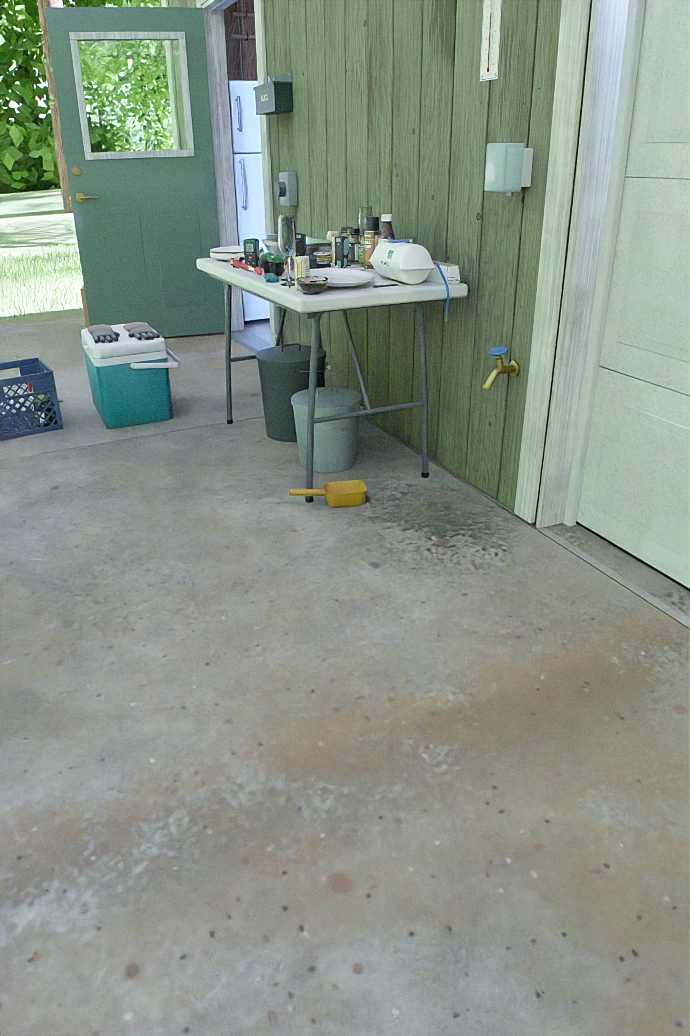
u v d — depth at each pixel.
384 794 1.376
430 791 1.380
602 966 1.057
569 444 2.251
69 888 1.193
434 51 2.304
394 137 2.638
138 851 1.262
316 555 2.220
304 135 3.338
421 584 2.060
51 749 1.490
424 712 1.581
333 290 2.249
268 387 3.025
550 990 1.027
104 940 1.109
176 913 1.153
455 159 2.333
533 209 2.052
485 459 2.545
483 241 2.295
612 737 1.498
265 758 1.465
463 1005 1.012
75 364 4.415
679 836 1.266
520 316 2.209
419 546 2.262
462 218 2.369
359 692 1.646
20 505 2.579
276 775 1.423
